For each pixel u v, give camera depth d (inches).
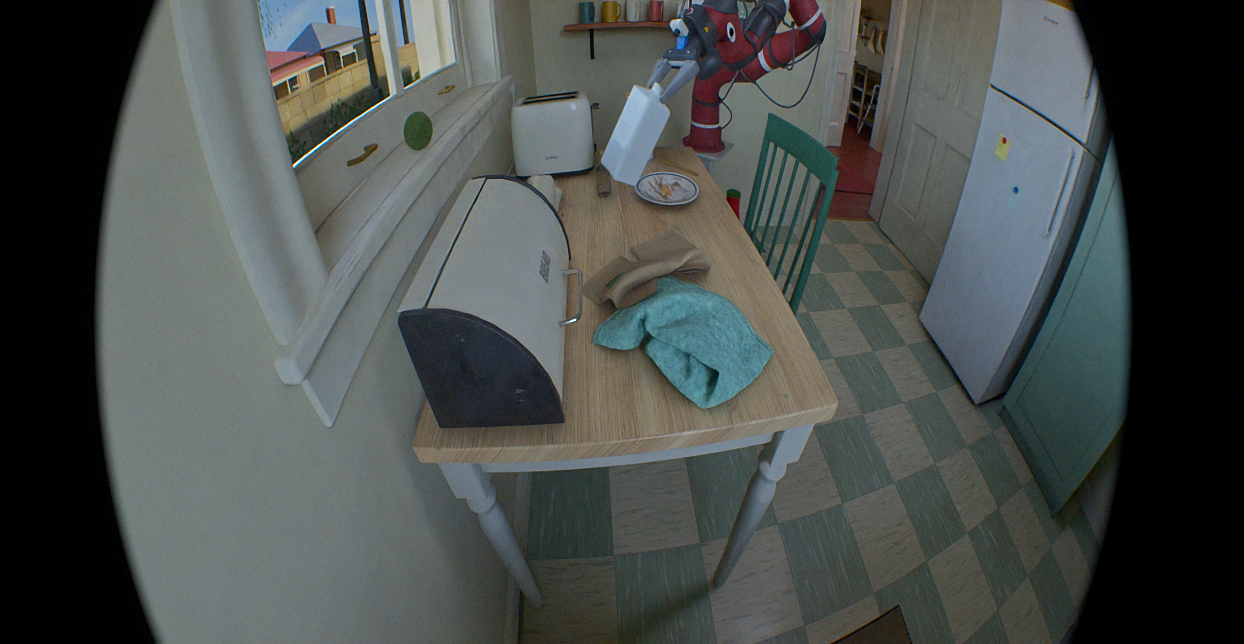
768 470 24.34
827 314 70.62
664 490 47.79
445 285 16.83
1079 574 20.24
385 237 16.13
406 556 17.38
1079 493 28.10
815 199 37.30
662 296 21.95
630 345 22.42
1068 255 30.04
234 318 7.53
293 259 10.27
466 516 27.36
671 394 20.59
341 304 12.45
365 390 15.55
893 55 132.04
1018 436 41.01
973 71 50.41
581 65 73.30
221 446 6.53
